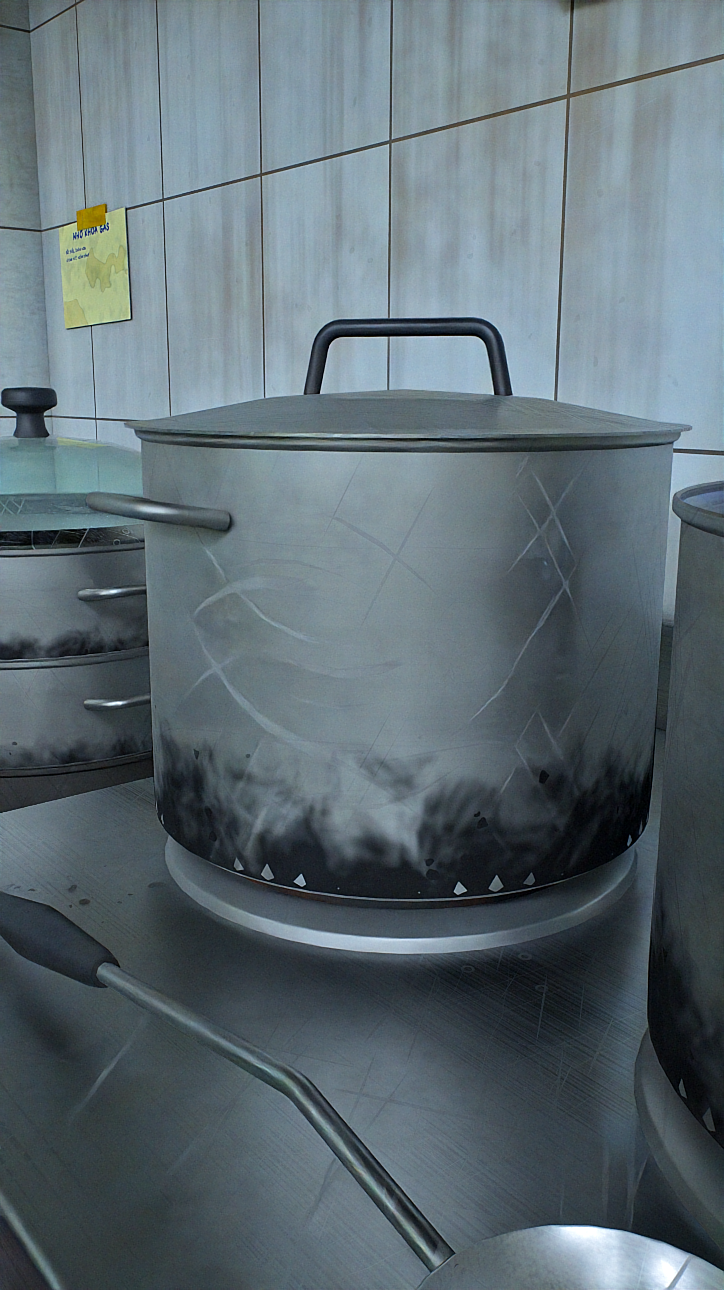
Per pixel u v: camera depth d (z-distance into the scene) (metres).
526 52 0.830
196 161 1.197
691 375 0.758
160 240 1.278
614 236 0.791
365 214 0.995
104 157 1.354
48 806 0.655
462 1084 0.395
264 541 0.457
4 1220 0.334
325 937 0.492
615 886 0.539
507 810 0.474
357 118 0.986
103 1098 0.387
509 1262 0.274
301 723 0.468
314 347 0.562
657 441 0.482
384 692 0.456
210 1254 0.317
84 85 1.368
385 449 0.432
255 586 0.464
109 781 0.851
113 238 1.358
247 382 1.179
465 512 0.440
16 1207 0.335
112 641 0.831
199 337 1.241
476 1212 0.334
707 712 0.317
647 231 0.769
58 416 1.559
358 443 0.432
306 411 0.478
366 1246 0.321
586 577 0.467
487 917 0.499
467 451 0.434
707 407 0.751
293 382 1.115
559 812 0.486
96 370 1.448
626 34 0.761
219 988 0.458
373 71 0.962
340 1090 0.392
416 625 0.449
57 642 0.812
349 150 1.000
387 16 0.939
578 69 0.795
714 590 0.311
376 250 0.991
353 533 0.443
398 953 0.486
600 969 0.474
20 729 0.819
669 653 0.788
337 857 0.475
